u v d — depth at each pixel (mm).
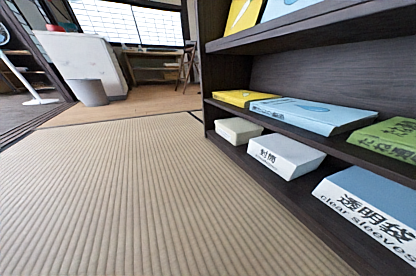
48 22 1621
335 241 245
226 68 529
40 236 290
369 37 250
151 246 272
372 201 235
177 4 2708
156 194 386
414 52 239
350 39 265
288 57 430
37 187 413
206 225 308
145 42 2901
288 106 329
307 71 395
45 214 335
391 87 273
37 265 247
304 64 396
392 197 242
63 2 2159
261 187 406
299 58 403
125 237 287
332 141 220
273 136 465
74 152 589
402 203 231
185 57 3299
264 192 390
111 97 1560
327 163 427
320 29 197
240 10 369
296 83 433
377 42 271
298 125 275
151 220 319
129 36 2725
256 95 471
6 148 623
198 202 362
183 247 270
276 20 229
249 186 410
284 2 264
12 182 432
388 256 216
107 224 312
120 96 1591
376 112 278
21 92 2285
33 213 337
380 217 222
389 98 280
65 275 235
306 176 378
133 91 2290
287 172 353
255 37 275
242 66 551
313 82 391
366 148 199
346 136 236
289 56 426
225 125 555
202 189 401
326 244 270
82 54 1269
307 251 263
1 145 641
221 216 327
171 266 244
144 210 342
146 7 2599
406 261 210
